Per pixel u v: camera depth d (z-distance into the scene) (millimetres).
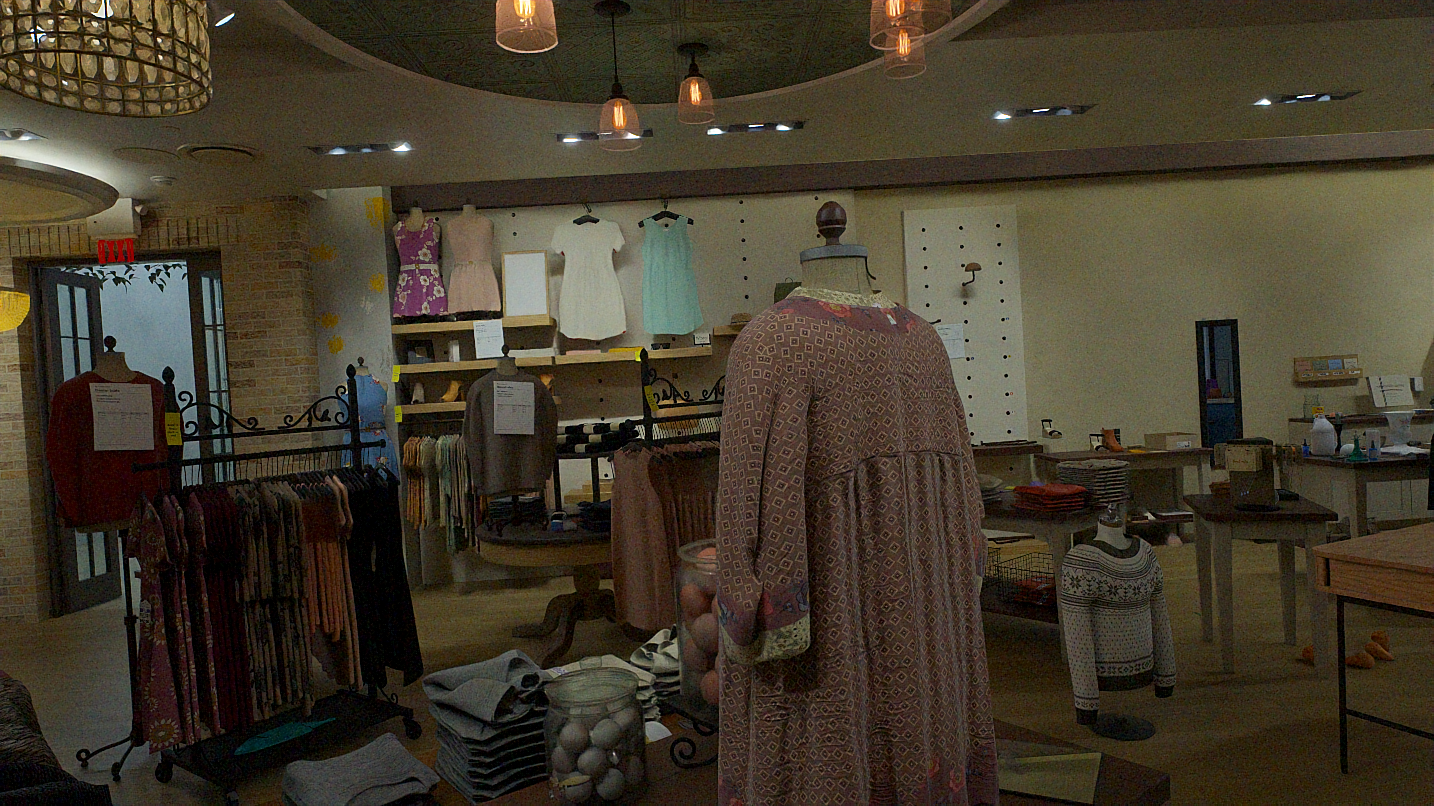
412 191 6660
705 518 3955
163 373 3157
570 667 2133
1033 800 1388
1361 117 5880
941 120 5364
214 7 3253
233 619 3152
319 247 6453
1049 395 6963
